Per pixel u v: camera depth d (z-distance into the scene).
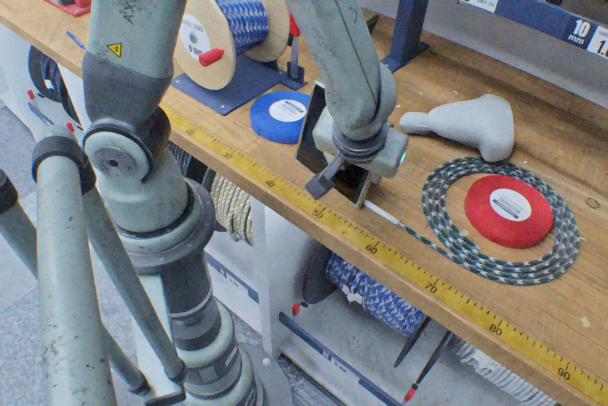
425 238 0.616
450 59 1.001
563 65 0.920
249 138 0.762
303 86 0.882
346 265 1.080
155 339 0.359
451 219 0.654
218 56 0.710
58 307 0.116
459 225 0.646
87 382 0.100
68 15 1.099
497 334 0.523
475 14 0.990
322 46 0.354
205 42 0.741
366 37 0.346
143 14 0.337
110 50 0.364
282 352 1.347
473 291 0.567
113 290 1.538
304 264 1.134
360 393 1.250
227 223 1.206
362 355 1.332
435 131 0.751
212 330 0.783
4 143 2.068
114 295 1.525
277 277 1.028
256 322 1.394
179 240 0.545
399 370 1.302
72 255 0.134
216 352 0.809
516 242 0.607
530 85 0.945
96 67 0.376
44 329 0.112
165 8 0.333
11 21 1.079
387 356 1.333
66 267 0.128
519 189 0.671
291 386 1.338
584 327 0.533
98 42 0.358
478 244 0.622
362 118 0.388
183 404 0.994
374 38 1.052
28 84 1.755
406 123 0.768
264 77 0.891
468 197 0.654
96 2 0.332
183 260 0.542
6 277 1.543
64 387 0.097
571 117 0.867
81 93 1.190
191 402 0.977
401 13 0.889
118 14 0.337
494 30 0.982
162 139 0.473
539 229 0.615
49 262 0.130
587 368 0.494
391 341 1.368
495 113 0.702
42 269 0.129
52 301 0.118
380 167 0.504
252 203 0.820
